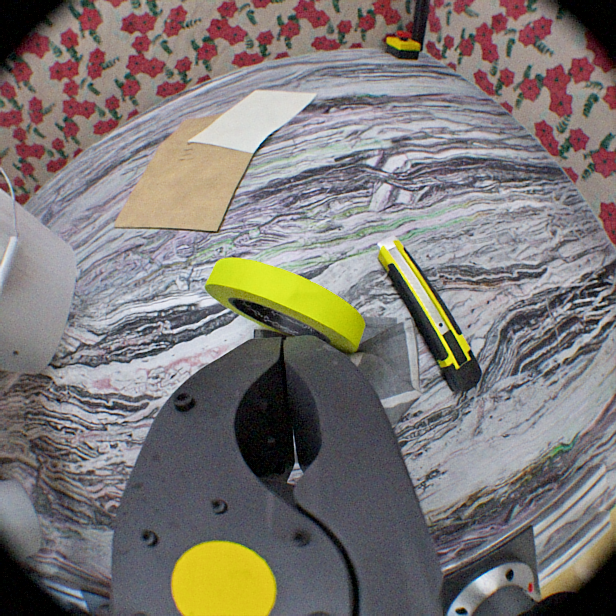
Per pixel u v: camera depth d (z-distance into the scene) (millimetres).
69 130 398
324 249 288
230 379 79
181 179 346
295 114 376
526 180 303
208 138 362
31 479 215
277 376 93
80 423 247
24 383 274
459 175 310
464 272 266
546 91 244
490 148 328
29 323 224
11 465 222
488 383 227
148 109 485
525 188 298
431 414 226
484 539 166
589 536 110
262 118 377
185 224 315
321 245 290
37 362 257
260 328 268
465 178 308
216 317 276
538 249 265
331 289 273
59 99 306
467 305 254
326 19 391
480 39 295
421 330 242
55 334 278
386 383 224
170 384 257
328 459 50
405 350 242
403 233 286
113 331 284
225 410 64
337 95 394
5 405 264
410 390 222
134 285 301
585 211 278
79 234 356
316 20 391
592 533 110
